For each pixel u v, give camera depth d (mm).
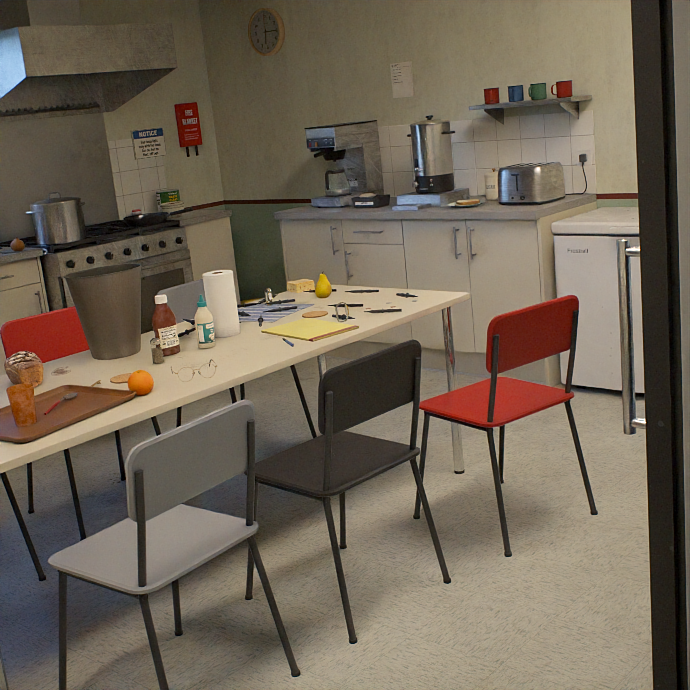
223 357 3309
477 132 5660
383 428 4747
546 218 4916
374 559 3412
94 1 6270
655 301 1606
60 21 5656
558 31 5192
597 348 4830
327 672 2763
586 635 2810
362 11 5987
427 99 5837
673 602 1721
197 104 6956
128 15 6468
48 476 4566
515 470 4064
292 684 2723
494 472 3315
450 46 5645
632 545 3315
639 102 1542
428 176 5491
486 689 2608
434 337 5488
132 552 2583
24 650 3046
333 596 3186
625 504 3634
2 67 5213
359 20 6018
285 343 3413
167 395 2925
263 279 7139
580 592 3048
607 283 4709
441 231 5280
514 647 2789
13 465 2499
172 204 6270
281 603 3176
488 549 3397
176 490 2413
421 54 5786
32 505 4136
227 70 6860
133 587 2388
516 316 3229
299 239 5983
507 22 5373
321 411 2766
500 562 3295
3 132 5883
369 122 6088
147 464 2314
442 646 2833
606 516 3553
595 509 3573
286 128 6631
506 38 5401
